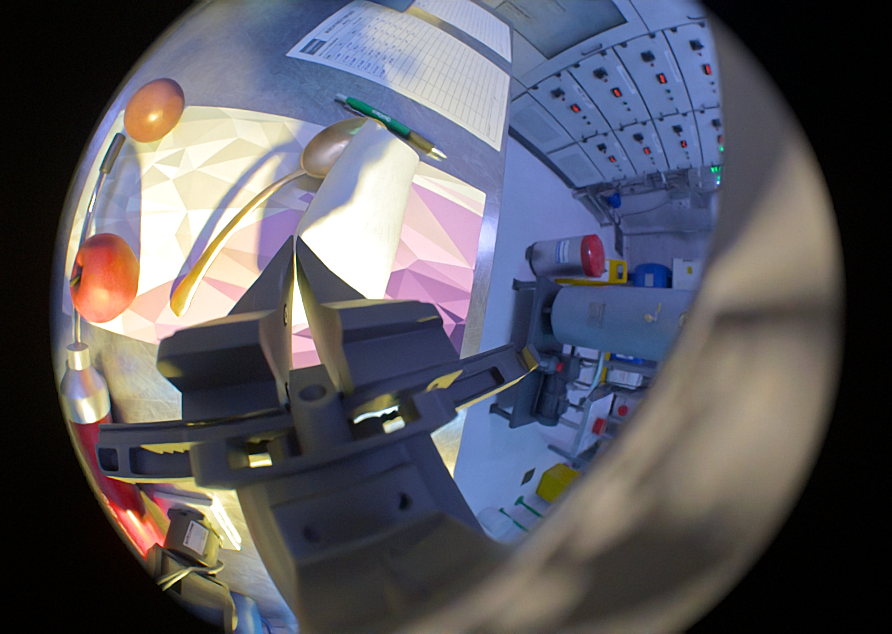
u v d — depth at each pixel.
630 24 0.281
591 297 1.132
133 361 0.072
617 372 2.363
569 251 1.377
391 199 0.159
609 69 0.616
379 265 0.174
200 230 0.110
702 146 0.709
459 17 0.208
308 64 0.126
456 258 0.242
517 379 0.094
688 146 0.797
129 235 0.062
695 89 0.386
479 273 0.262
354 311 0.051
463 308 0.251
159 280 0.090
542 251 1.566
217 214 0.117
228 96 0.092
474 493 1.593
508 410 1.685
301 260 0.079
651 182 1.824
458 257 0.243
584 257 1.289
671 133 0.797
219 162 0.108
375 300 0.066
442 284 0.235
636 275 2.499
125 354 0.066
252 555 0.112
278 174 0.141
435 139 0.218
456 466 1.452
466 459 1.497
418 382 0.054
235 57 0.075
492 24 0.251
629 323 0.915
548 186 1.797
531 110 1.152
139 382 0.075
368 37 0.149
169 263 0.095
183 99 0.050
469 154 0.243
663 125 0.780
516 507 2.002
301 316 0.156
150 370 0.084
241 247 0.133
